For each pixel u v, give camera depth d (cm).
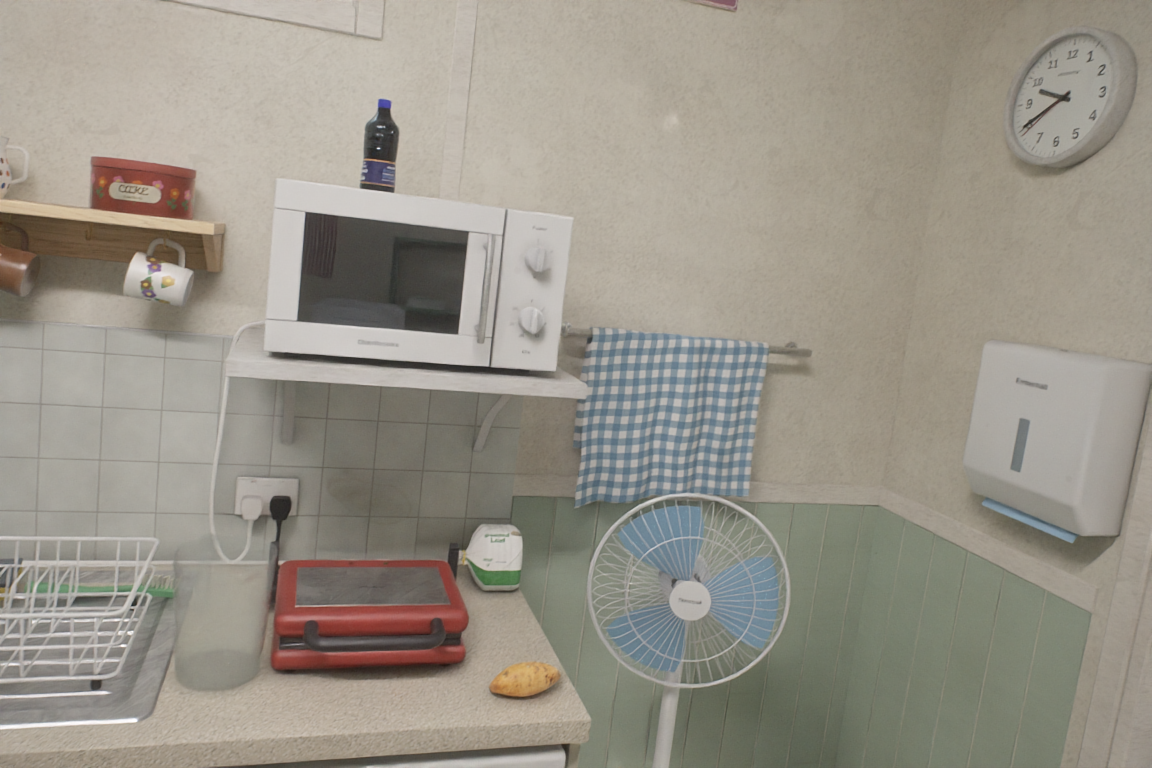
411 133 161.0
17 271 134.6
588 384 171.0
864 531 206.2
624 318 179.6
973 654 174.7
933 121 193.8
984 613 172.8
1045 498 147.6
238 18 149.3
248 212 154.9
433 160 162.9
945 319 190.0
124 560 157.4
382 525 170.5
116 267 150.1
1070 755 152.2
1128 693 142.3
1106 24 156.0
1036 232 167.8
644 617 160.3
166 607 141.8
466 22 160.1
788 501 198.1
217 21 148.4
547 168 169.6
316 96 155.1
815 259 190.7
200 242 151.5
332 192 122.3
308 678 125.5
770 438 194.7
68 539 137.5
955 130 191.3
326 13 152.7
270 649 132.6
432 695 124.9
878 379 200.8
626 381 173.7
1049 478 146.7
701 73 175.8
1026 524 165.0
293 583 134.5
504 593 164.3
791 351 184.5
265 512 162.4
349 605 128.8
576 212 172.8
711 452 182.9
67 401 150.3
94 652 115.0
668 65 173.5
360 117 157.9
